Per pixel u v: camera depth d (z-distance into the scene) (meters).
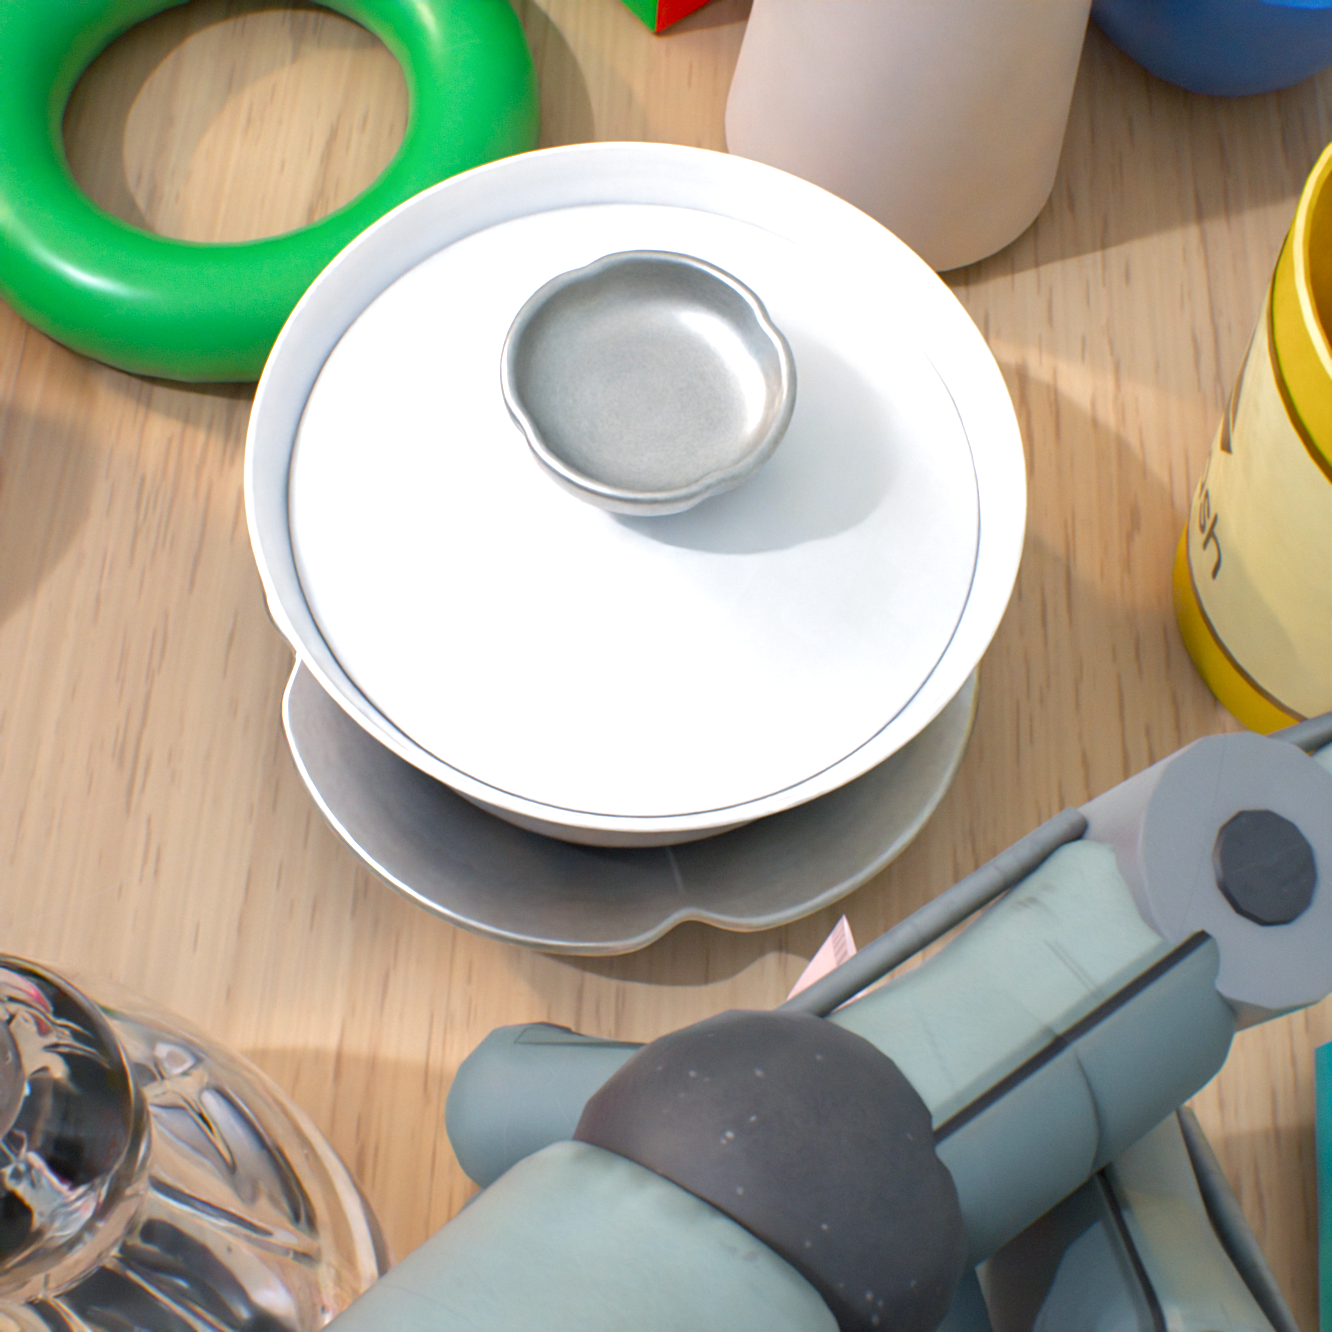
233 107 0.397
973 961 0.132
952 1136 0.123
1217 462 0.334
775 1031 0.124
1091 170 0.403
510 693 0.289
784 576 0.292
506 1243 0.115
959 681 0.290
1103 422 0.382
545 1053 0.170
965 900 0.137
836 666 0.294
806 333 0.309
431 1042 0.332
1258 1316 0.128
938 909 0.136
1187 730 0.360
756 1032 0.124
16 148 0.366
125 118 0.395
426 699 0.291
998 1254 0.141
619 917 0.319
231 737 0.349
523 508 0.290
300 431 0.307
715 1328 0.111
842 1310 0.117
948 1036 0.128
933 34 0.336
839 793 0.332
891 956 0.134
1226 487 0.328
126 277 0.356
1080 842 0.138
